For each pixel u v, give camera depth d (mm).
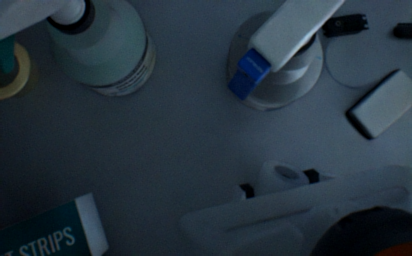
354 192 384
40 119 565
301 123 573
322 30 588
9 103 569
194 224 351
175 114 571
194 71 586
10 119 564
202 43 596
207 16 606
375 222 276
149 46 514
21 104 569
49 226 470
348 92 585
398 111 557
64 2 335
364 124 552
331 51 598
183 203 544
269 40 291
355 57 597
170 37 597
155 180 550
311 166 559
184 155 559
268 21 295
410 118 578
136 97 575
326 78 589
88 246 466
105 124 566
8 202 539
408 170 412
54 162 552
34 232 468
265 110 548
